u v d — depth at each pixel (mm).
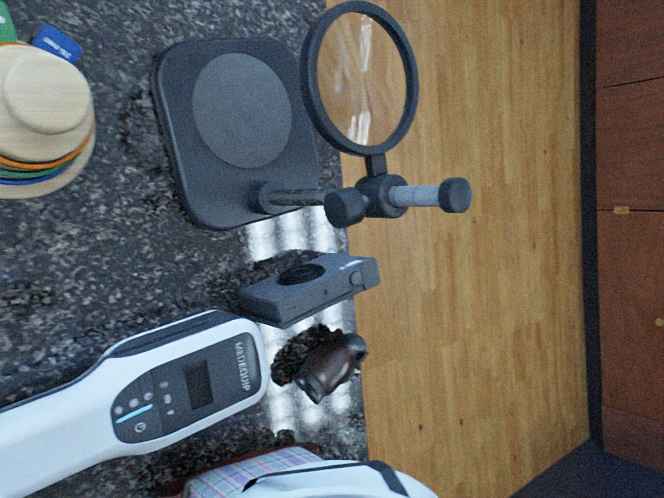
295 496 113
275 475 149
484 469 1939
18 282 345
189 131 391
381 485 147
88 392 323
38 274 351
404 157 1599
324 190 363
